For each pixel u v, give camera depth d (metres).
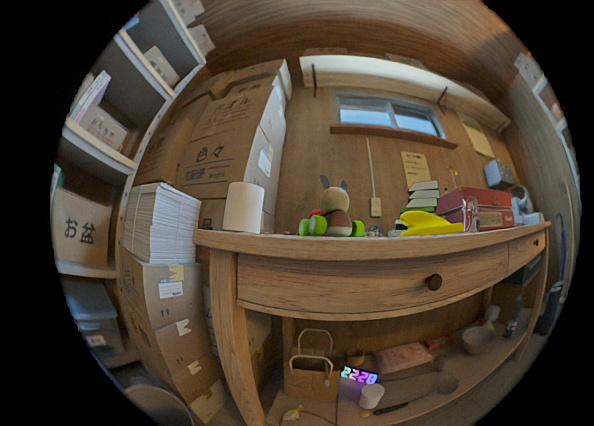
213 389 0.195
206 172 0.473
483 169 0.714
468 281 0.168
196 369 0.192
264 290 0.205
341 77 0.900
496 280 0.150
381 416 0.121
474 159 0.741
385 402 0.181
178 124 0.514
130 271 0.168
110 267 0.178
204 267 0.390
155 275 0.199
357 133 0.838
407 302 0.180
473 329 0.315
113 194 0.335
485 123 0.799
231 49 0.749
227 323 0.180
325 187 0.260
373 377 0.308
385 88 0.933
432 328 0.534
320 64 0.794
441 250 0.156
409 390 0.200
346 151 0.826
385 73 0.789
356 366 0.424
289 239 0.179
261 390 0.335
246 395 0.131
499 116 0.583
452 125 0.828
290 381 0.269
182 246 0.325
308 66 0.813
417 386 0.204
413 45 0.625
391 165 0.783
